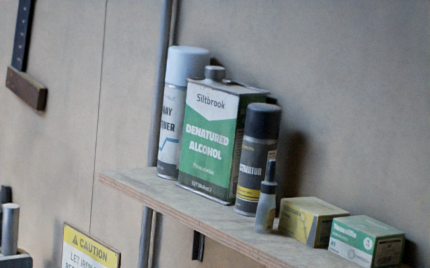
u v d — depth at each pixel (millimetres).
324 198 1462
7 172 2211
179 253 1753
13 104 2153
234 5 1565
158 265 1807
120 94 1836
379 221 1368
